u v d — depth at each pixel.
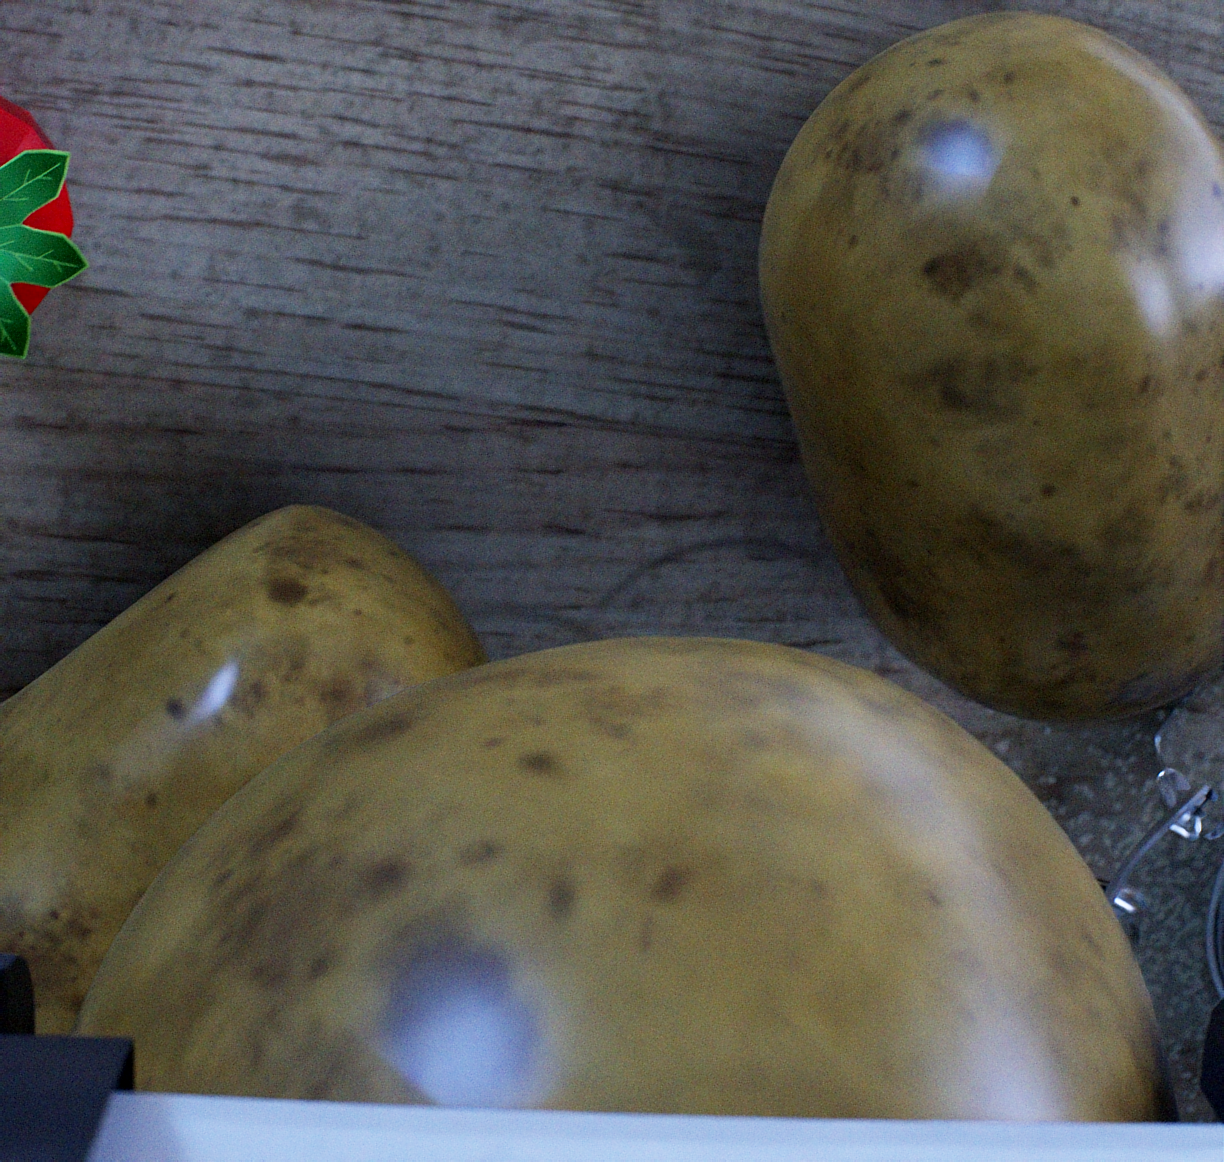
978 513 0.273
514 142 0.307
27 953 0.259
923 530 0.283
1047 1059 0.104
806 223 0.275
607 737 0.111
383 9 0.295
